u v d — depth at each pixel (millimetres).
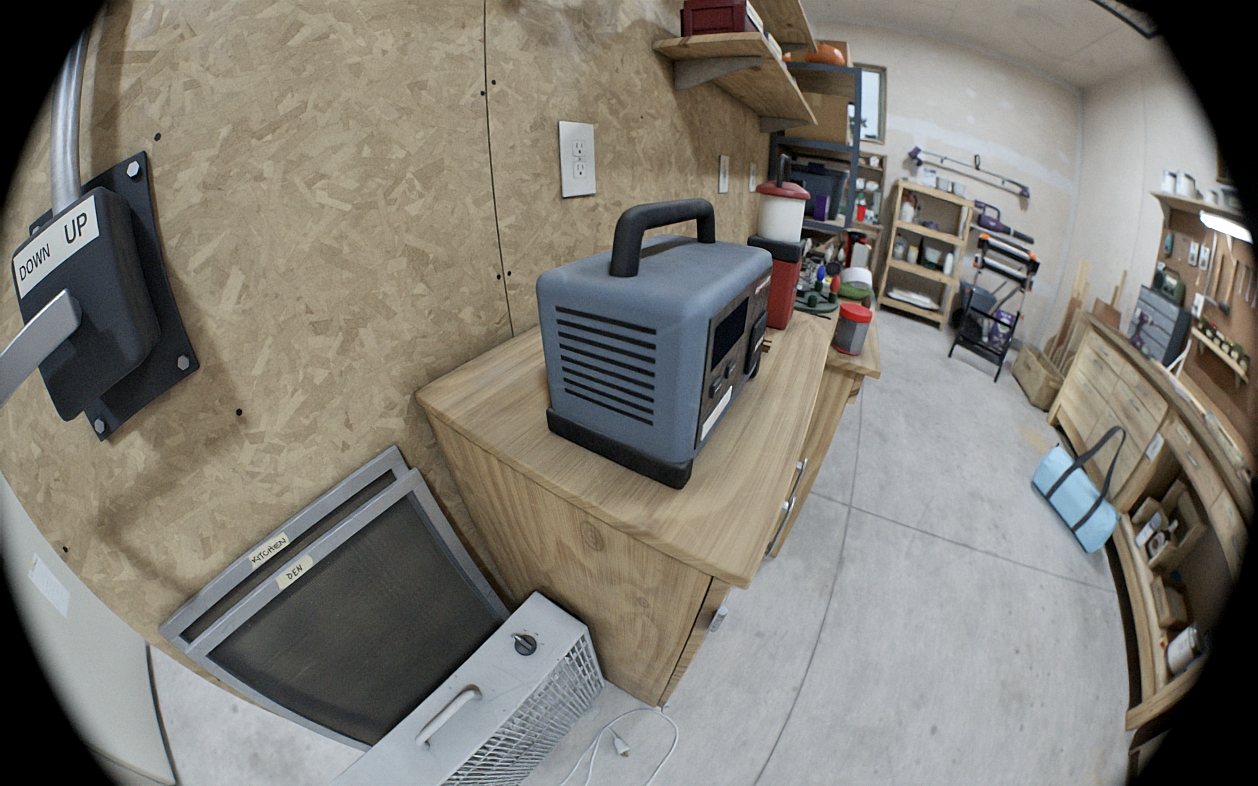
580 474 320
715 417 312
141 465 133
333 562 346
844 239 1456
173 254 139
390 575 422
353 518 368
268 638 254
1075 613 471
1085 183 1104
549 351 311
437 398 425
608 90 541
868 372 650
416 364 433
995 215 2114
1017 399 1740
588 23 430
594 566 375
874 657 724
